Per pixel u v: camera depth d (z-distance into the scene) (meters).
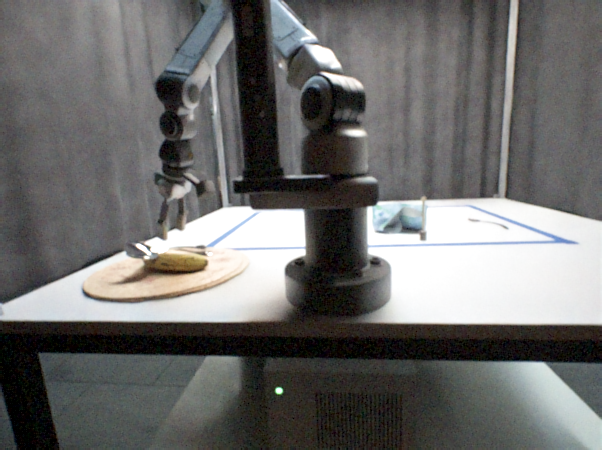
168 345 0.471
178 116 0.509
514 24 1.297
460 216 1.080
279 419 0.801
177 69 0.499
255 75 0.406
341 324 0.425
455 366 1.169
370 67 1.418
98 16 0.807
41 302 0.538
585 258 0.618
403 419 0.765
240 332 0.443
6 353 0.505
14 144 0.578
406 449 0.780
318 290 0.436
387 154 1.473
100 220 0.799
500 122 1.391
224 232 1.015
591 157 0.951
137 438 1.207
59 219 0.664
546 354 0.414
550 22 1.106
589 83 0.957
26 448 0.538
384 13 1.363
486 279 0.541
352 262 0.462
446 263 0.629
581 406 0.961
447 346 0.426
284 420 0.800
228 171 1.558
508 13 1.314
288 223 1.108
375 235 0.879
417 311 0.443
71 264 0.690
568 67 1.046
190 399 1.071
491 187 1.452
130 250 0.598
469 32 1.349
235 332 0.444
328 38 1.406
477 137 1.418
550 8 1.103
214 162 1.536
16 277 0.583
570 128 1.053
